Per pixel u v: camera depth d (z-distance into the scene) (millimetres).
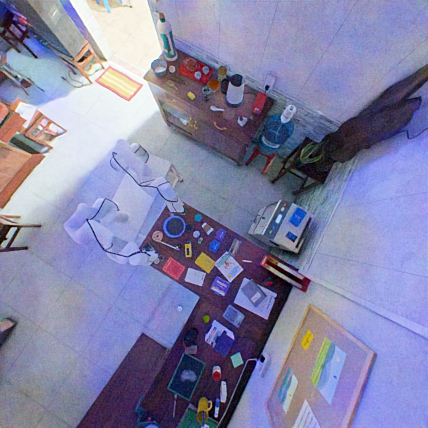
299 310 1162
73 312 2021
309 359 889
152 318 2035
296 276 1197
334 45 1075
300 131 1834
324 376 775
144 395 1406
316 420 712
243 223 2249
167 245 1452
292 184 2355
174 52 1633
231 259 1447
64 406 1869
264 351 1270
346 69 1151
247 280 1423
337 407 670
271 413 925
